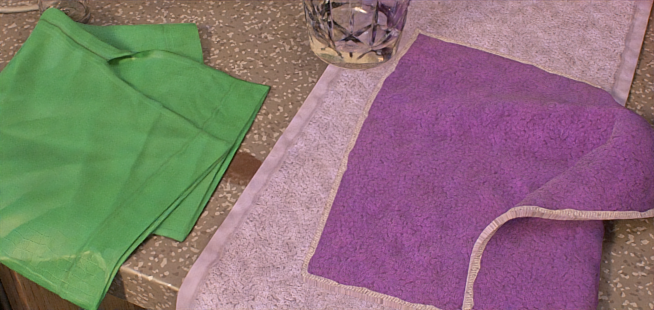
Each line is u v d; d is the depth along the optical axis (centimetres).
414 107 58.9
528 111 57.0
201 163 55.5
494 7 67.5
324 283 48.9
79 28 61.4
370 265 49.9
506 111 57.3
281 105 60.0
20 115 57.1
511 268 49.5
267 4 67.7
